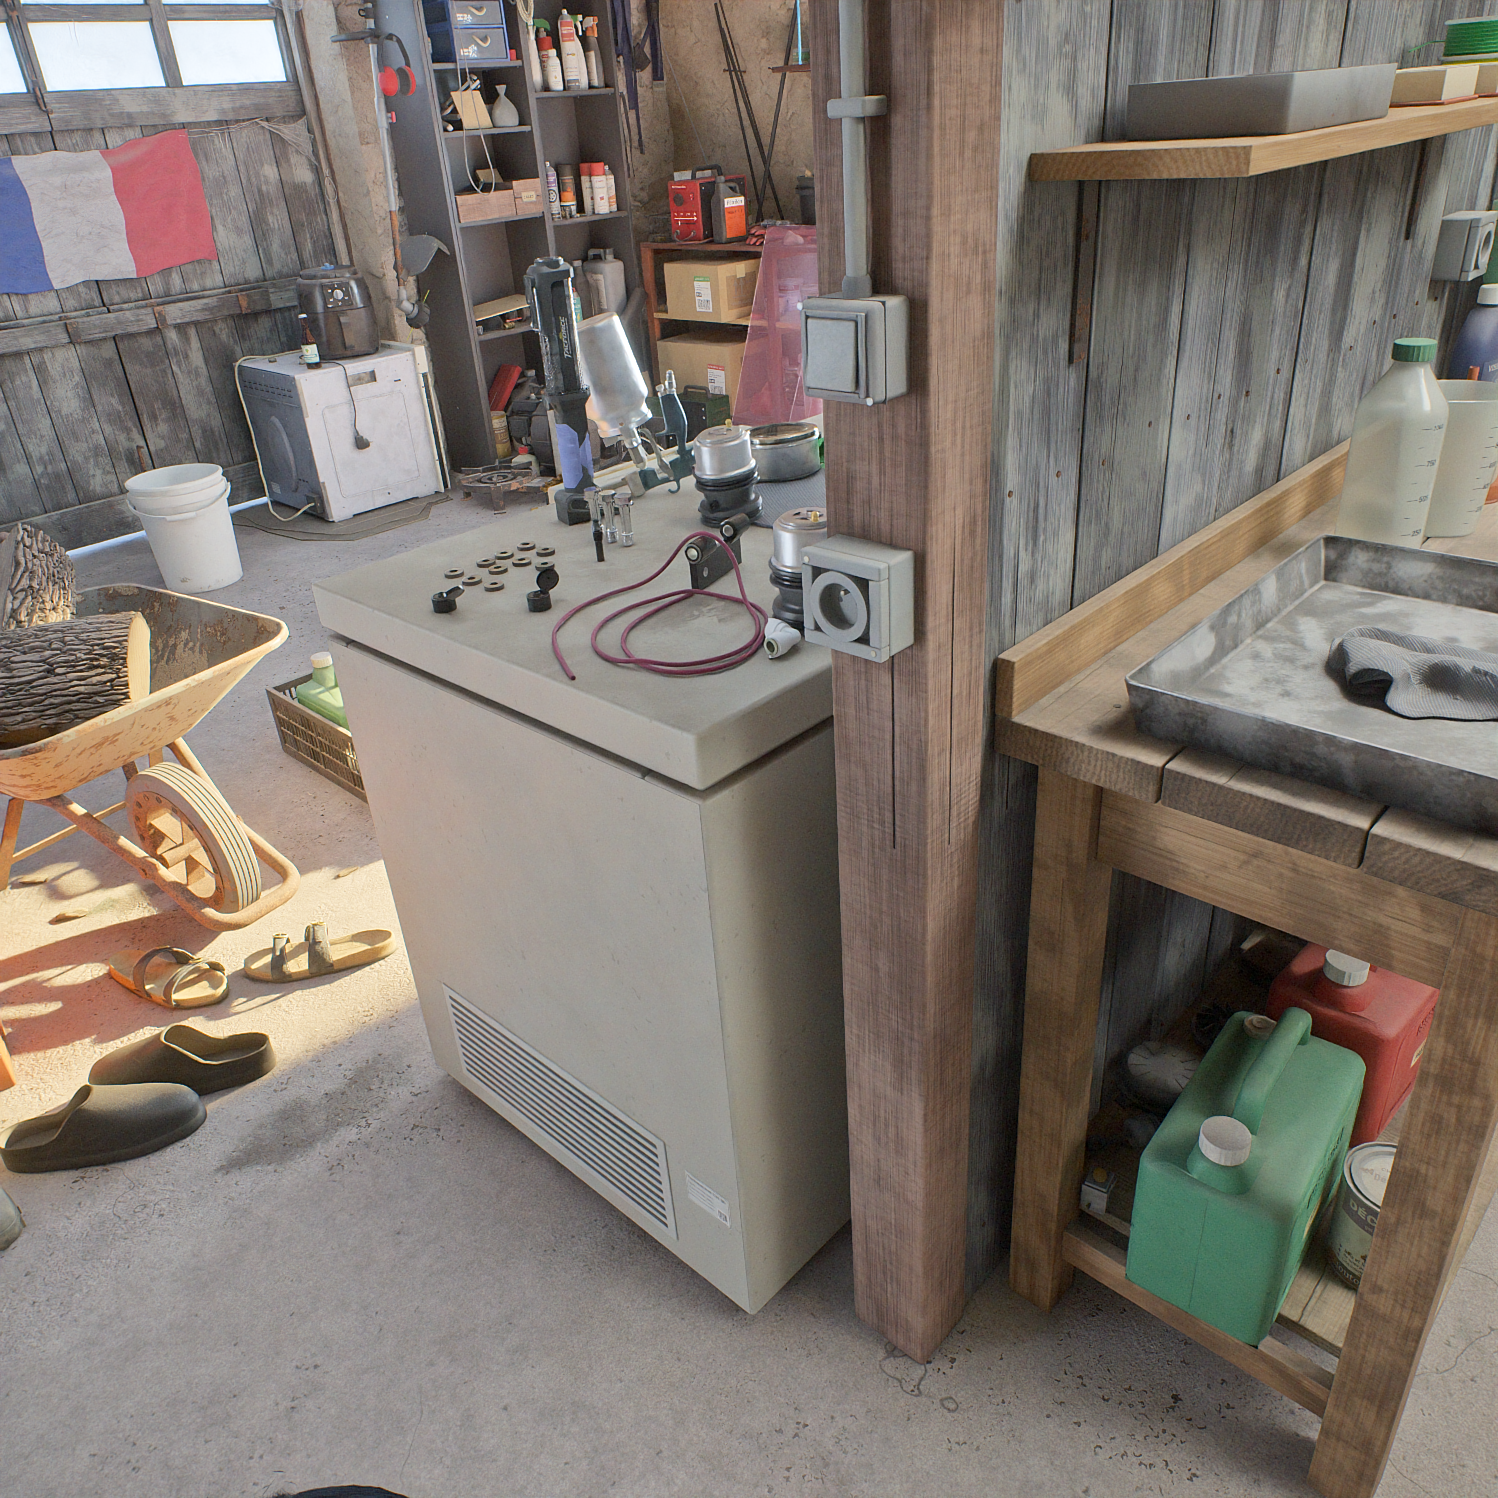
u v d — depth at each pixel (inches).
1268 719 37.49
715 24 209.82
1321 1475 50.05
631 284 213.95
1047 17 34.27
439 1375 58.19
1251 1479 51.29
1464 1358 55.39
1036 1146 54.39
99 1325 62.00
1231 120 34.78
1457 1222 40.84
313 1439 55.76
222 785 113.46
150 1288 63.81
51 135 165.70
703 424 194.83
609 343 64.46
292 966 86.84
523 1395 56.98
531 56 190.63
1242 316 49.92
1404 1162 41.31
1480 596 48.12
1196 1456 52.30
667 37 217.98
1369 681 42.56
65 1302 63.38
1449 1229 41.12
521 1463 54.09
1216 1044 54.98
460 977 67.24
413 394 189.23
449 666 53.67
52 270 169.28
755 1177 54.71
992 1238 59.28
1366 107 37.64
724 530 56.93
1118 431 44.63
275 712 115.92
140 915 95.04
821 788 49.64
